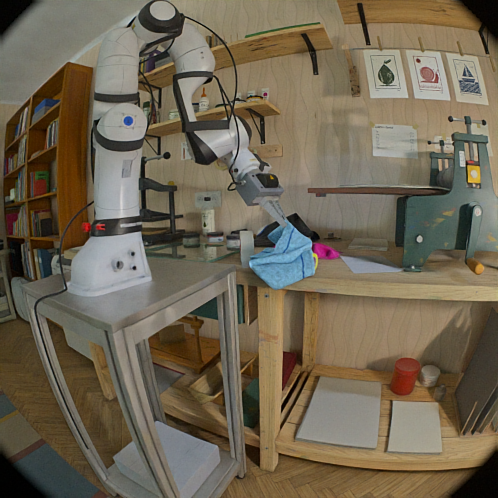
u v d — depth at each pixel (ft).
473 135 1.735
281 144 4.227
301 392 3.732
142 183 4.390
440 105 3.082
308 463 3.009
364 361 4.203
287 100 4.110
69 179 6.062
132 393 1.327
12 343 5.644
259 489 2.614
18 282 7.009
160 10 1.598
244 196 2.550
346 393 3.486
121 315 1.344
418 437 2.331
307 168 4.174
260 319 2.604
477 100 2.254
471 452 1.782
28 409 3.433
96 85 1.728
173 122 4.334
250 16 4.054
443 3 2.105
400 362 3.453
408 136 3.413
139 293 1.700
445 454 1.943
